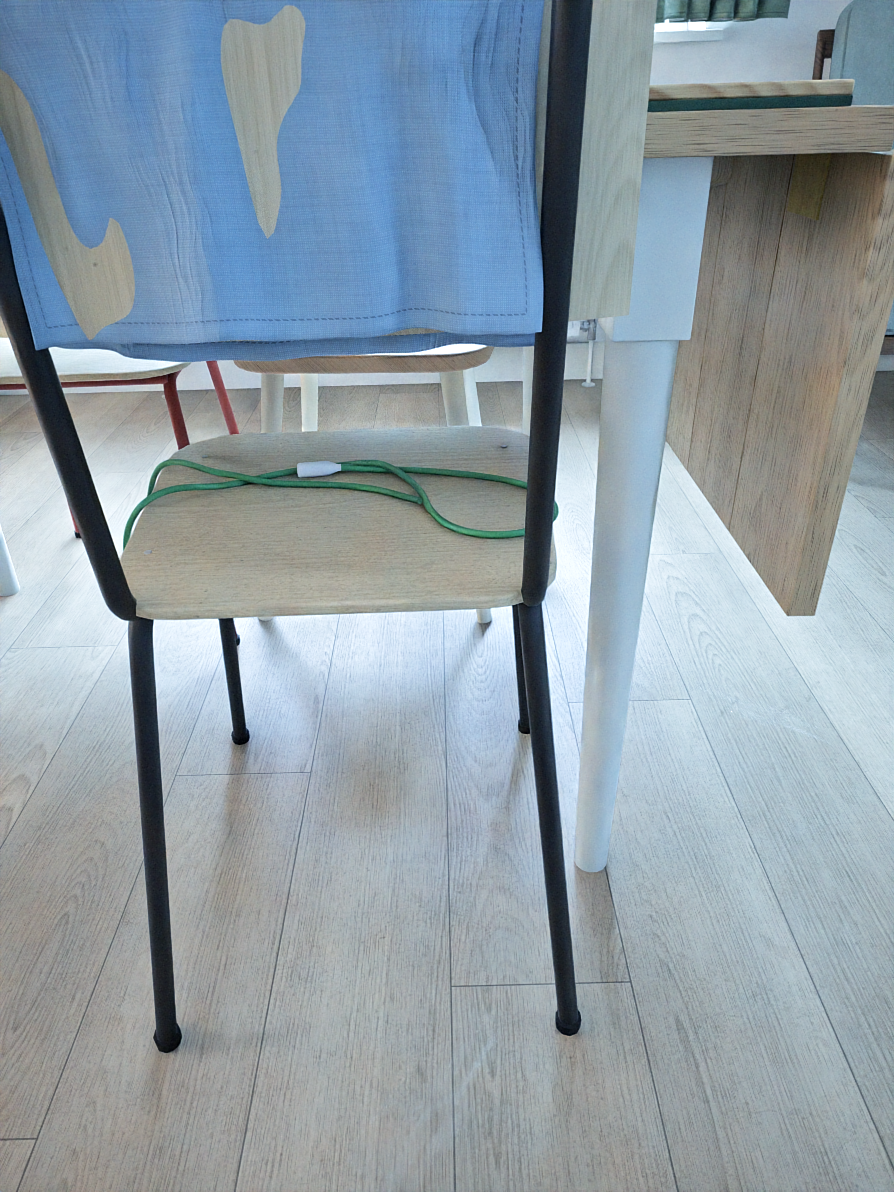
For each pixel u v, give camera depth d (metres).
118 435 2.233
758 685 1.222
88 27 0.386
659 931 0.867
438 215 0.428
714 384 0.866
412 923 0.882
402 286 0.453
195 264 0.422
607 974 0.826
